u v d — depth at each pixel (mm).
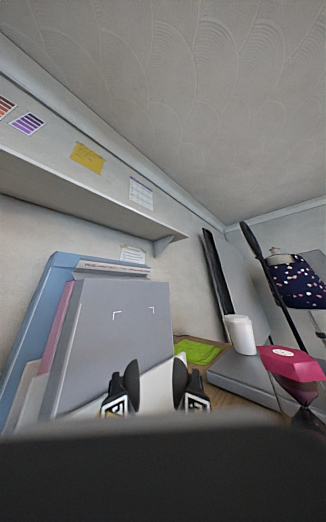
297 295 902
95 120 798
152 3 483
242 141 942
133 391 110
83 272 338
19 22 511
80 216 544
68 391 178
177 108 763
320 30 542
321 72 648
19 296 353
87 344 211
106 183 749
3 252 364
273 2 487
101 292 256
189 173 1187
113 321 251
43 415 173
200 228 1550
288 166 1144
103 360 217
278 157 1063
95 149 797
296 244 1592
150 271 482
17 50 565
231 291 1025
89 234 559
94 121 800
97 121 803
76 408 177
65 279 343
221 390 304
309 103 756
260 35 550
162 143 941
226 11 501
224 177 1239
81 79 650
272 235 1785
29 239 414
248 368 337
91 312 232
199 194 1449
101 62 604
